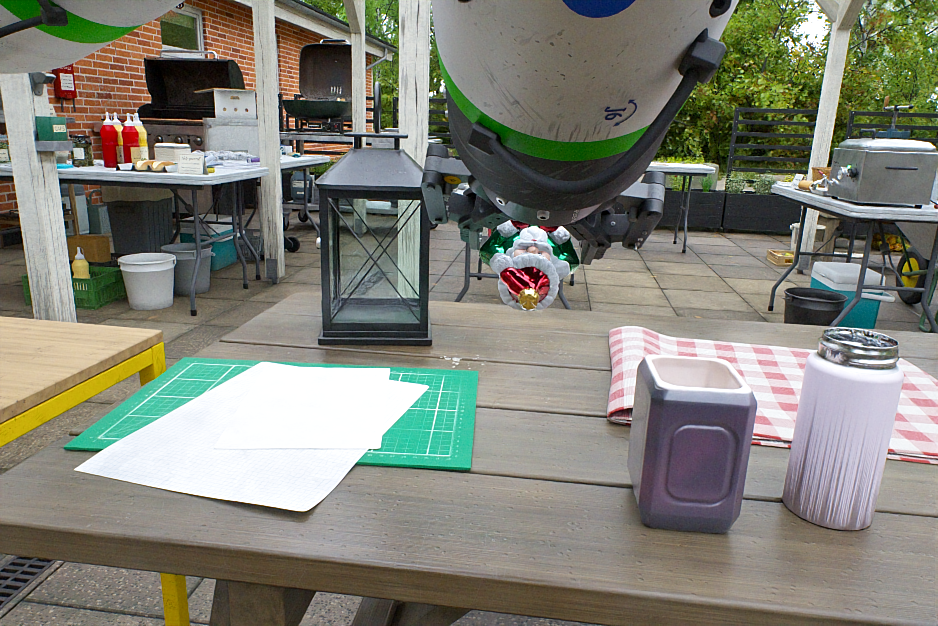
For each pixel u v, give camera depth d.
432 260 5.293
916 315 4.137
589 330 1.011
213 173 3.534
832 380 0.499
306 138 6.160
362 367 0.818
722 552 0.488
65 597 1.501
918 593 0.451
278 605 0.504
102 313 3.610
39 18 0.381
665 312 4.012
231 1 8.122
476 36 0.208
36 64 0.449
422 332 0.915
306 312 1.055
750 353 0.916
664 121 0.210
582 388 0.786
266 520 0.507
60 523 0.495
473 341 0.940
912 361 0.919
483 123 0.253
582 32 0.185
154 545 0.483
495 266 0.438
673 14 0.182
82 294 3.659
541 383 0.797
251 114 5.136
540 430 0.674
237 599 0.507
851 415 0.495
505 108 0.233
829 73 4.826
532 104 0.224
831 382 0.499
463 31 0.212
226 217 4.796
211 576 0.483
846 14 4.628
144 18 0.408
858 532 0.518
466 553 0.477
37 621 1.428
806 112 7.203
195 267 3.618
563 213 0.338
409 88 2.465
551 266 0.438
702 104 16.284
